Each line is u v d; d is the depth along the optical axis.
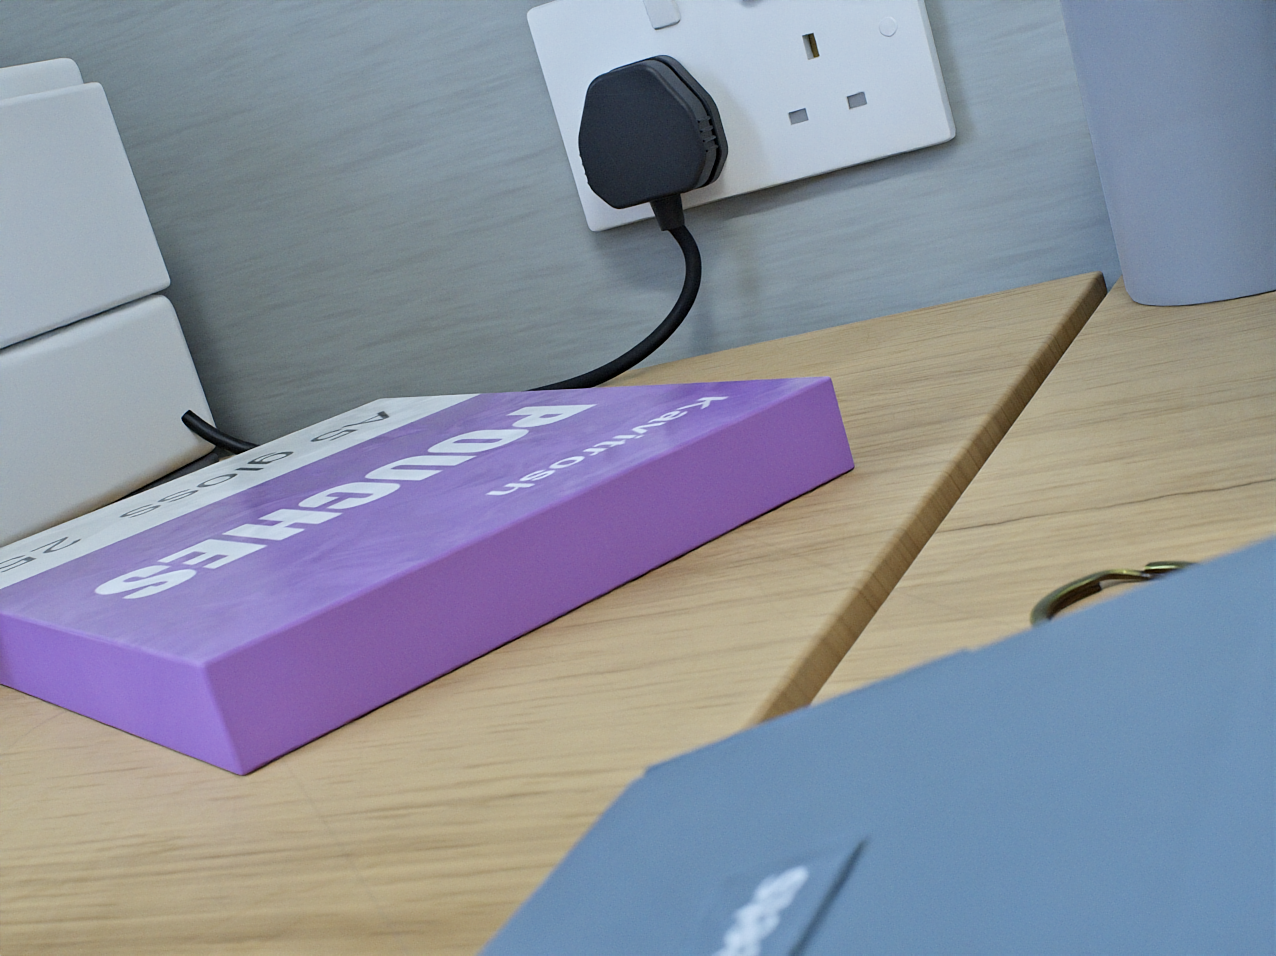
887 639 0.312
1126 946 0.090
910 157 0.627
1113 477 0.364
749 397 0.429
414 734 0.337
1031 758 0.122
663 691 0.320
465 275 0.716
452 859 0.275
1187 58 0.472
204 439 0.697
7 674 0.464
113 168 0.675
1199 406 0.396
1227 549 0.306
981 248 0.627
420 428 0.529
